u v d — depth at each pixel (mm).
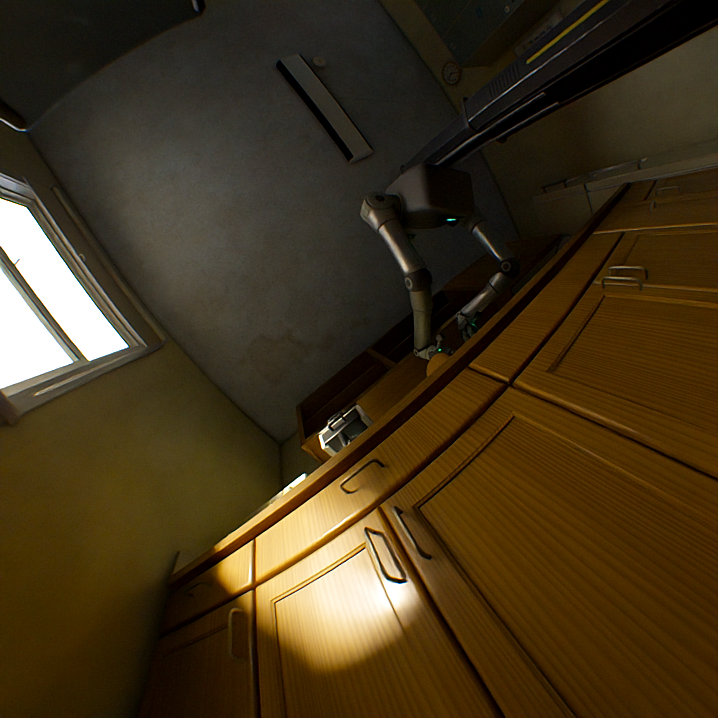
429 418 505
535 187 1857
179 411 1147
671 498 145
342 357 2114
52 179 754
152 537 534
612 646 95
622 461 213
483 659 143
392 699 142
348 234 1844
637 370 279
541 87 271
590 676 87
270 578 379
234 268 1602
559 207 1304
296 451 1872
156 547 521
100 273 971
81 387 600
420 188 681
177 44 796
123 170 1022
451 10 778
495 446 368
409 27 1238
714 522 101
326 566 340
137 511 551
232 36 921
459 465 375
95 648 192
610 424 261
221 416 1544
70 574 253
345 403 1578
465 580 228
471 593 210
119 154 964
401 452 474
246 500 1149
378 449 519
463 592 216
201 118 1125
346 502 443
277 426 2056
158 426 921
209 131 1189
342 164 1646
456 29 881
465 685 128
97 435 574
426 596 235
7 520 199
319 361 2048
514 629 157
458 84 1517
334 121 1441
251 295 1706
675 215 425
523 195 2040
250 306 1725
